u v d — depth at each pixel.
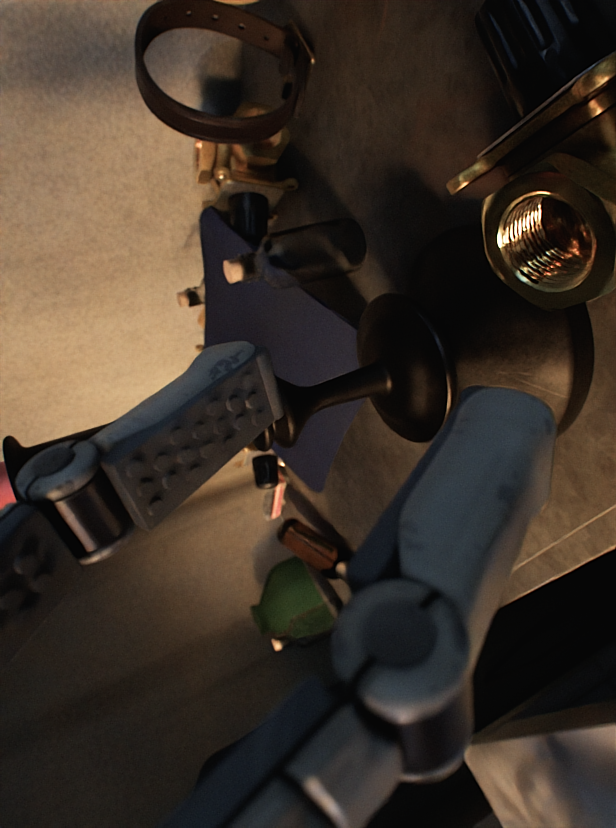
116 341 0.683
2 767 0.893
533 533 0.313
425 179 0.301
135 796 0.898
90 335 0.654
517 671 0.880
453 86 0.262
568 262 0.185
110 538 0.081
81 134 0.460
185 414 0.083
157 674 1.005
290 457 0.563
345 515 0.577
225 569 1.134
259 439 0.236
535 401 0.067
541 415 0.064
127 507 0.082
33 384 0.677
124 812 0.885
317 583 0.760
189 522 1.180
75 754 0.918
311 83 0.373
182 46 0.441
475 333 0.252
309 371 0.435
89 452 0.077
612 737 0.365
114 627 1.038
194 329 0.733
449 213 0.292
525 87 0.169
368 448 0.475
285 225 0.483
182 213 0.572
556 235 0.189
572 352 0.232
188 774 0.926
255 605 0.994
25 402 0.697
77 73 0.422
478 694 0.888
